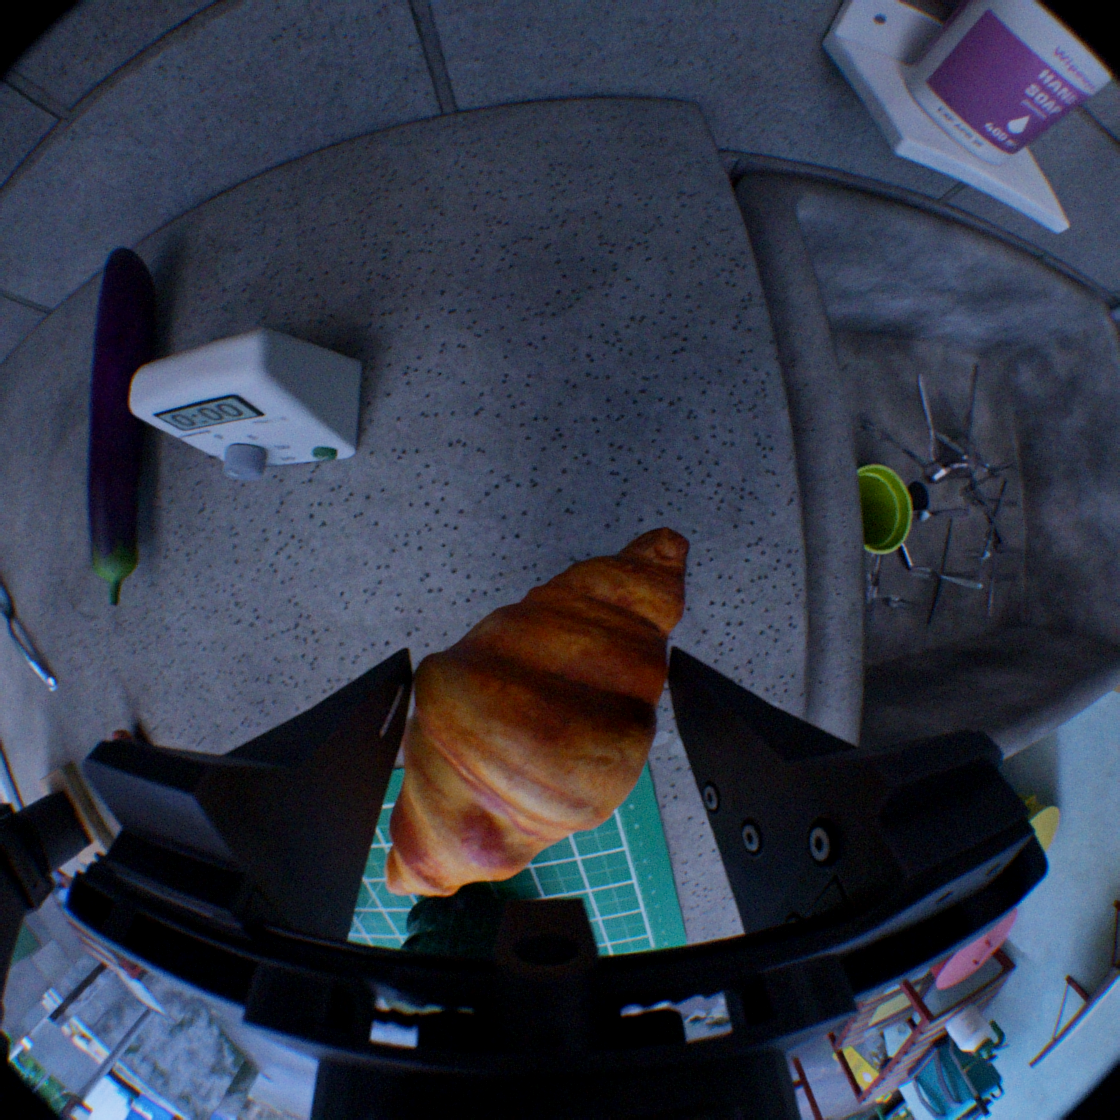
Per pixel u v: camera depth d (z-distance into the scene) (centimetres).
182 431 15.0
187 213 19.5
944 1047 60.9
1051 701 28.5
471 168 19.4
